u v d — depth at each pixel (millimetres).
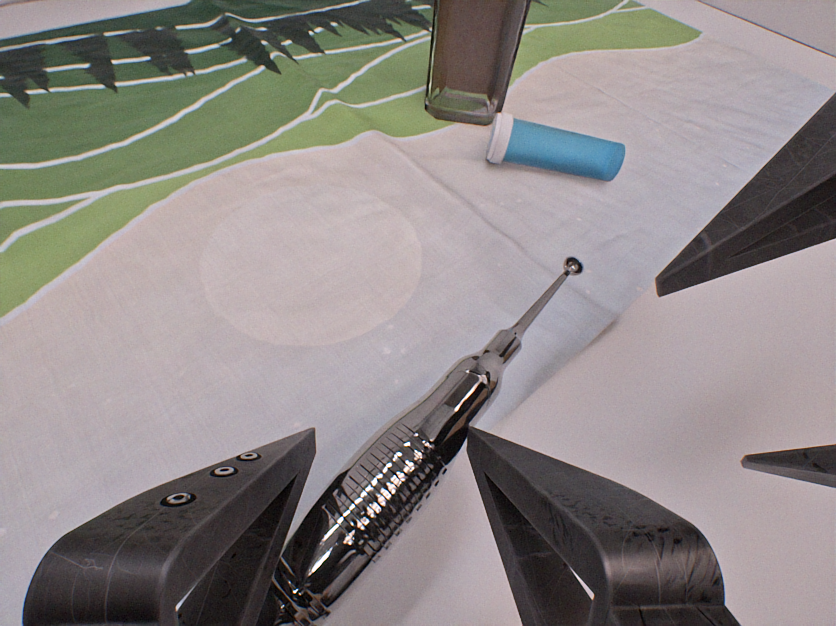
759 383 242
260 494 93
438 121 366
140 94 352
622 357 244
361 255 271
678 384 237
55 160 297
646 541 67
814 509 203
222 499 79
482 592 173
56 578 59
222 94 362
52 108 331
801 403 236
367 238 280
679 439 218
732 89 447
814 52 525
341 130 342
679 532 68
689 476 208
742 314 270
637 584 63
